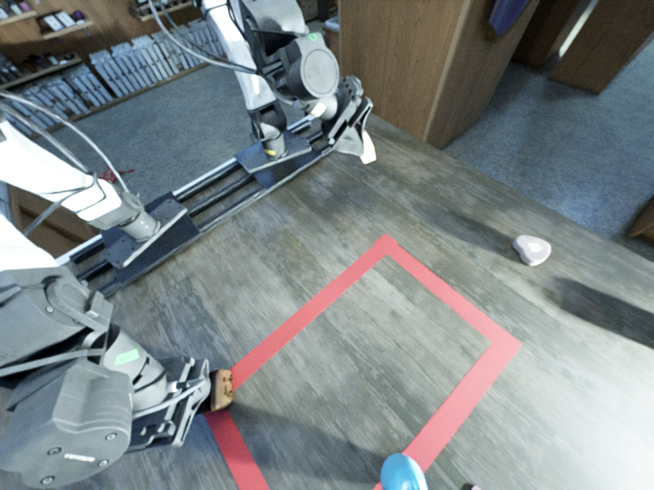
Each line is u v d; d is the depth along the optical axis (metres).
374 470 0.357
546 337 0.430
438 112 1.507
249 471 0.367
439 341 0.440
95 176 0.408
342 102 0.404
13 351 0.181
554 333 0.432
